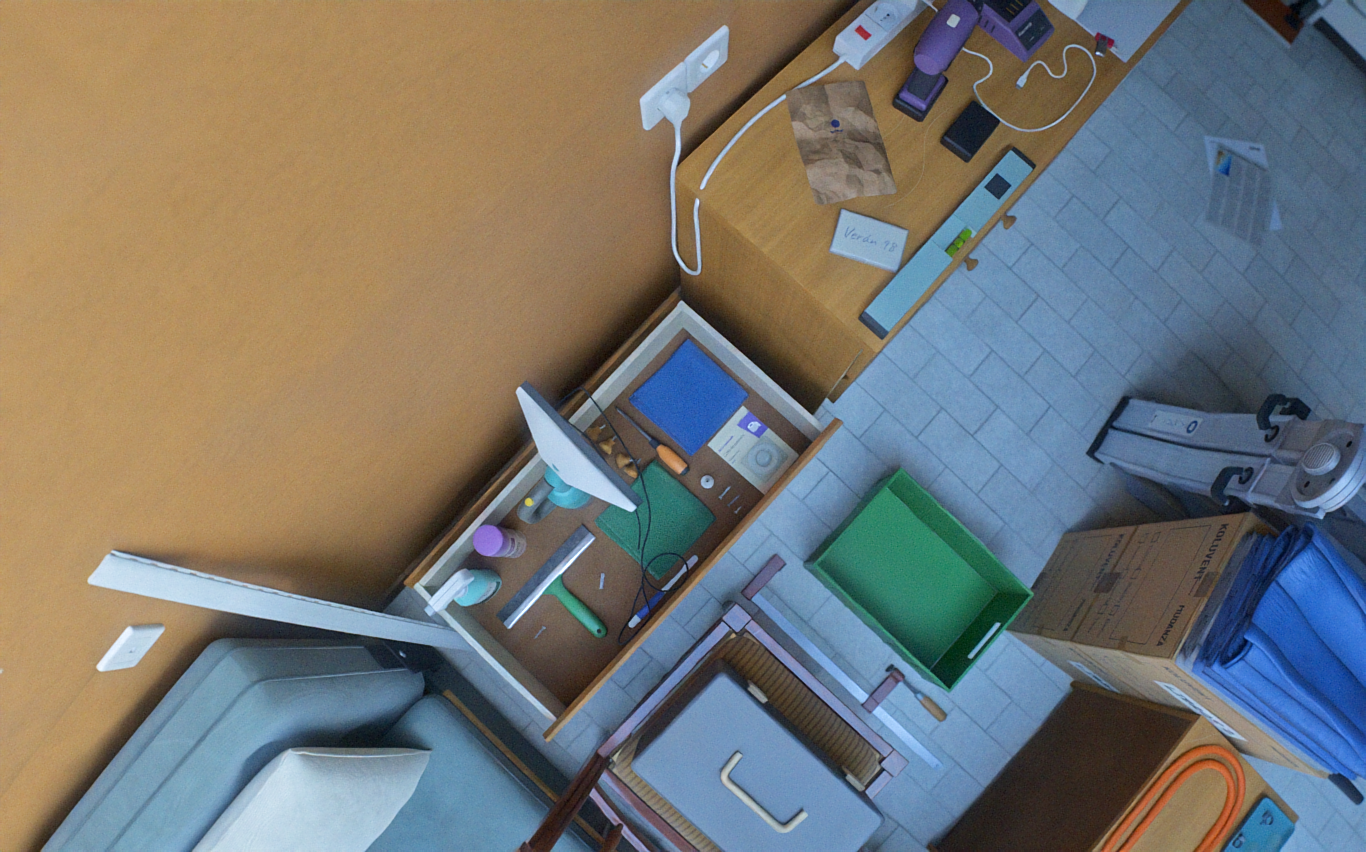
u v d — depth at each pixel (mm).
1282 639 1052
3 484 615
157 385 720
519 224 1102
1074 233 2074
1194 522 1373
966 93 1318
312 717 1220
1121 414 1931
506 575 1669
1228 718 1248
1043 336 2035
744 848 1248
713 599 1956
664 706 1504
